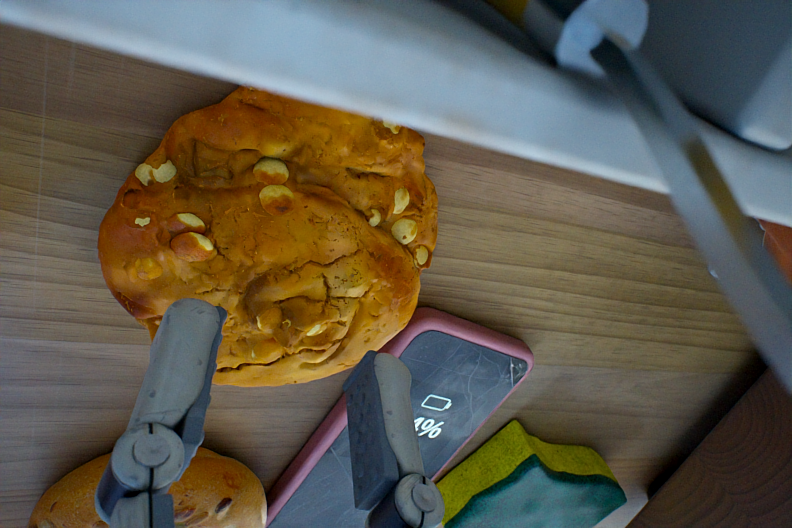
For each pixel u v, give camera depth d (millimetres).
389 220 179
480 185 199
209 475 213
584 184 214
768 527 300
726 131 63
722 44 63
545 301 246
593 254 238
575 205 219
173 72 146
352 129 152
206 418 222
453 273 219
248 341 168
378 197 168
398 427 132
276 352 172
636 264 251
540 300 244
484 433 291
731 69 62
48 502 202
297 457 249
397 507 119
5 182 149
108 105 146
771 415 306
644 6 51
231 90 154
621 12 50
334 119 150
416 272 187
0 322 171
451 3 74
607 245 238
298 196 157
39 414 196
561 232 225
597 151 55
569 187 212
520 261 227
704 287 278
